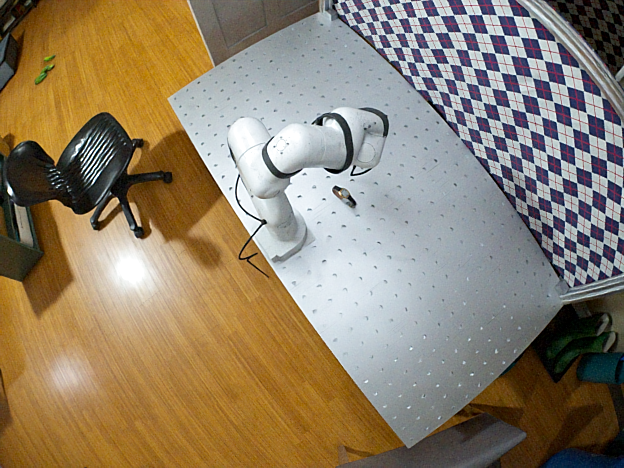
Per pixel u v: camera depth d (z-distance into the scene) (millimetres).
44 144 2085
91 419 1585
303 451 1569
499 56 778
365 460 1253
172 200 1922
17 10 2508
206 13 1545
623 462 772
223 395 1654
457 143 1189
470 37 831
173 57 2195
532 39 633
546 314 1028
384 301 1066
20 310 1760
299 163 630
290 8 1927
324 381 1668
